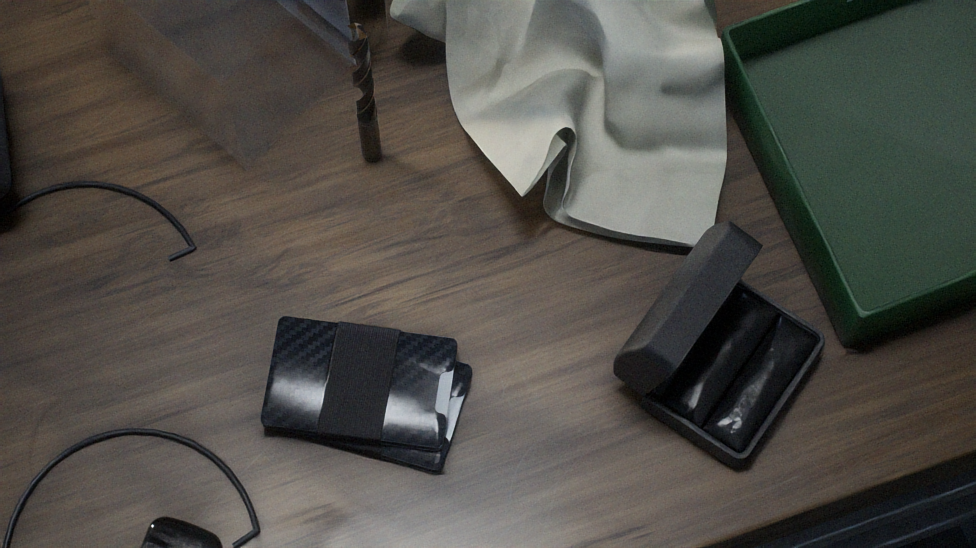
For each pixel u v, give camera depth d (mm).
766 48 997
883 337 951
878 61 1000
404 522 915
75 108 989
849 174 977
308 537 912
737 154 985
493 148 953
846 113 989
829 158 980
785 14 968
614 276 961
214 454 924
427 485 922
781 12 964
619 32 943
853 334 931
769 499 922
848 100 992
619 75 950
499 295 956
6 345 944
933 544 1729
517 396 938
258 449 927
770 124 941
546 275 960
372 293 956
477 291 957
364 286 957
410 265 961
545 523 916
